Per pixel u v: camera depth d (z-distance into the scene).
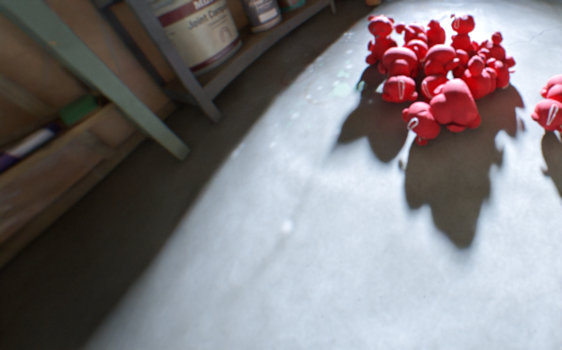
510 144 0.453
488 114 0.524
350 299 0.214
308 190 0.351
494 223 0.322
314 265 0.245
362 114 0.519
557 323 0.183
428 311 0.213
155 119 0.265
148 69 0.357
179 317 0.113
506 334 0.182
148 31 0.234
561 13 1.163
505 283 0.243
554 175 0.388
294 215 0.306
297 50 0.796
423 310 0.213
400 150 0.440
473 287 0.241
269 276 0.211
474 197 0.361
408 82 0.512
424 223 0.323
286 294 0.197
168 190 0.262
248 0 0.609
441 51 0.537
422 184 0.381
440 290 0.238
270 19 0.715
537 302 0.214
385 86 0.502
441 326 0.196
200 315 0.127
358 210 0.333
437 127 0.436
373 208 0.339
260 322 0.153
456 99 0.413
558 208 0.333
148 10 0.223
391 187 0.374
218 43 0.487
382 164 0.412
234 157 0.379
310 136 0.456
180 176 0.299
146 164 0.291
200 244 0.208
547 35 0.894
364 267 0.257
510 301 0.220
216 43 0.479
